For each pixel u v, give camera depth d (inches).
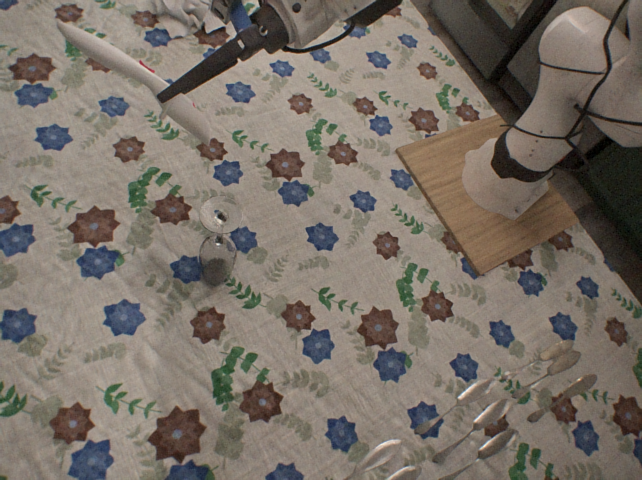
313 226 34.29
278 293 31.35
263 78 39.40
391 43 45.51
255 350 29.32
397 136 40.28
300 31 23.71
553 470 30.67
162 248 30.71
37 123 32.41
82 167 31.81
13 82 33.35
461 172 39.56
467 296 34.94
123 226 30.71
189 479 25.36
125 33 37.86
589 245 40.32
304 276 32.36
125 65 22.83
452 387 31.48
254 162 35.46
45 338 26.63
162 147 34.05
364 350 31.09
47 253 28.73
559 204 40.81
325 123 38.91
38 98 33.28
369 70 43.04
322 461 27.44
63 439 24.71
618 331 37.03
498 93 98.74
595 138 80.58
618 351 36.18
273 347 29.68
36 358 26.07
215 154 34.91
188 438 26.23
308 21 23.59
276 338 29.98
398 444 28.59
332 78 41.41
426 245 36.04
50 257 28.67
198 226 32.03
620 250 87.55
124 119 34.29
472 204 38.30
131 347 27.58
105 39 37.09
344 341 31.02
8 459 23.72
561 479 30.53
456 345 32.93
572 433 32.17
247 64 39.65
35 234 29.05
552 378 33.68
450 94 44.38
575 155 86.88
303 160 36.68
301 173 36.09
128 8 39.13
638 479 31.88
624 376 35.30
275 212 34.01
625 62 25.06
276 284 31.59
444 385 31.40
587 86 27.35
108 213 30.84
